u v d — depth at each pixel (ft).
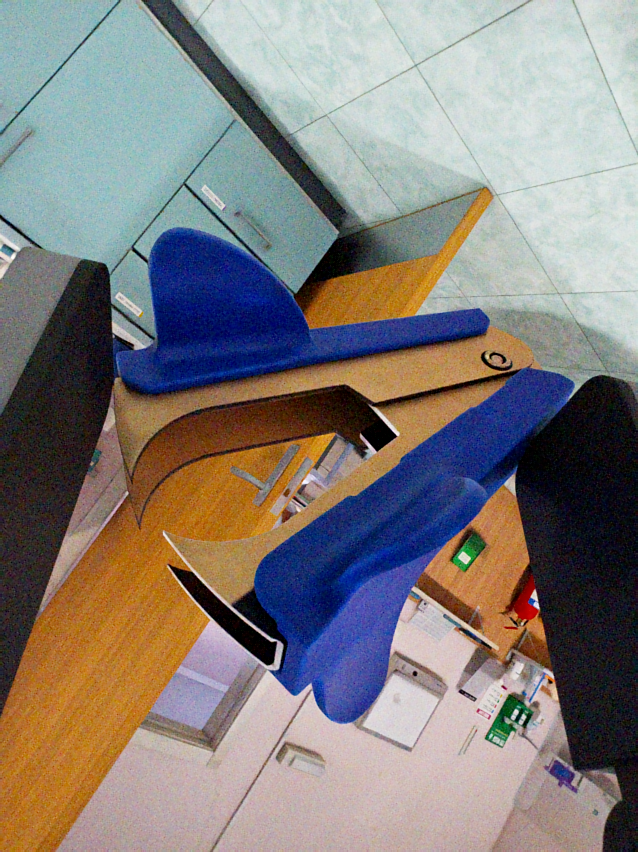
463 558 11.082
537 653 13.198
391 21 4.233
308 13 4.609
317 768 9.792
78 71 4.920
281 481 4.567
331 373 0.245
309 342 0.249
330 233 6.510
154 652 4.408
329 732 10.161
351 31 4.516
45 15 4.733
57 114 4.891
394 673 10.514
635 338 5.741
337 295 6.176
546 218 5.033
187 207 5.608
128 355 0.228
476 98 4.379
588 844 12.515
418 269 5.076
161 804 8.574
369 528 0.182
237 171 5.811
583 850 12.515
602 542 0.193
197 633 4.314
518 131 4.418
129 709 4.171
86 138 5.038
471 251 6.071
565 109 4.034
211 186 5.697
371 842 11.287
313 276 7.206
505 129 4.471
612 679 0.177
